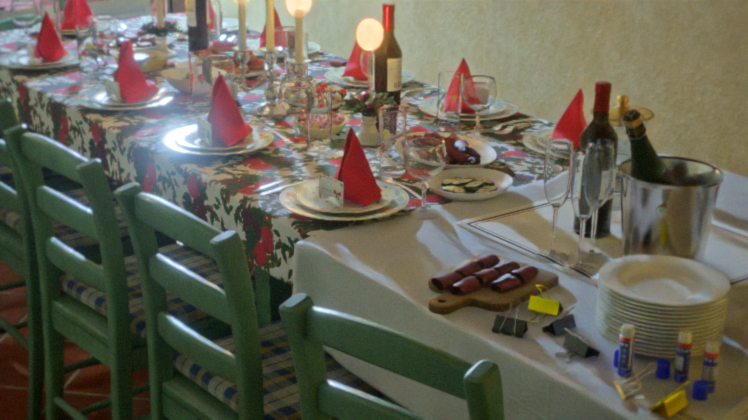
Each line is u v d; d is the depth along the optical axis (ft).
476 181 8.378
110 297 8.109
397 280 6.831
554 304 6.363
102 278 8.186
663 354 5.831
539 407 5.810
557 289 6.734
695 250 6.822
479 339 6.102
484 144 9.291
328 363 7.750
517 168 8.925
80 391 10.693
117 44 12.784
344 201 8.022
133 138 9.549
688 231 6.735
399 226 7.675
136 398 10.593
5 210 10.522
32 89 11.171
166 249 9.661
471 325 6.259
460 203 8.126
